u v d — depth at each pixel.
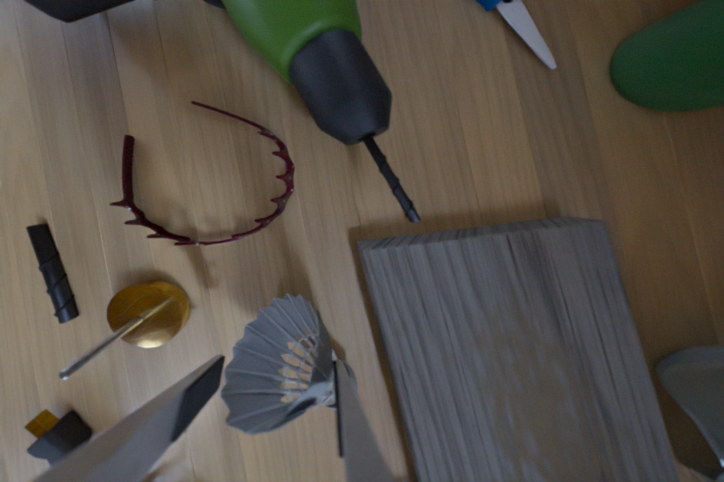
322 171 0.131
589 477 0.102
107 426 0.144
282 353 0.120
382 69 0.128
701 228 0.114
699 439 0.114
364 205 0.129
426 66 0.126
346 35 0.079
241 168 0.136
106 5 0.126
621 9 0.117
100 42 0.145
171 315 0.127
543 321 0.104
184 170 0.139
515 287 0.105
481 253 0.107
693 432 0.114
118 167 0.143
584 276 0.103
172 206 0.140
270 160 0.134
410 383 0.109
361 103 0.078
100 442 0.054
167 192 0.140
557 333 0.104
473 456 0.107
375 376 0.128
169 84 0.141
